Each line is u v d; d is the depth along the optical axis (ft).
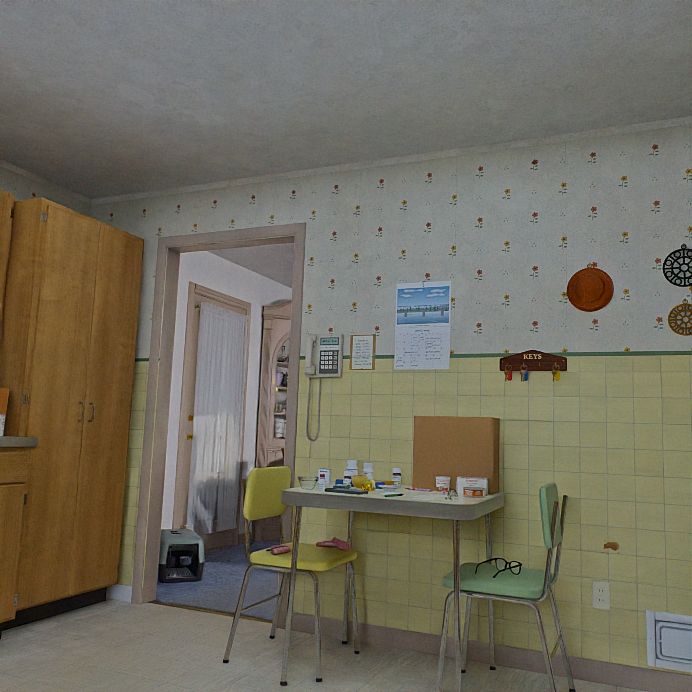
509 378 10.102
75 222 11.557
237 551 17.974
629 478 9.355
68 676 8.673
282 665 8.682
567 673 8.798
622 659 9.091
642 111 9.573
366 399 11.090
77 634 10.412
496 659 9.701
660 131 9.812
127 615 11.551
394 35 7.969
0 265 10.860
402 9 7.477
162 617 11.507
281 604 11.166
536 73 8.682
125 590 12.516
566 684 9.038
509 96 9.290
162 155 11.748
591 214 10.046
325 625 10.810
